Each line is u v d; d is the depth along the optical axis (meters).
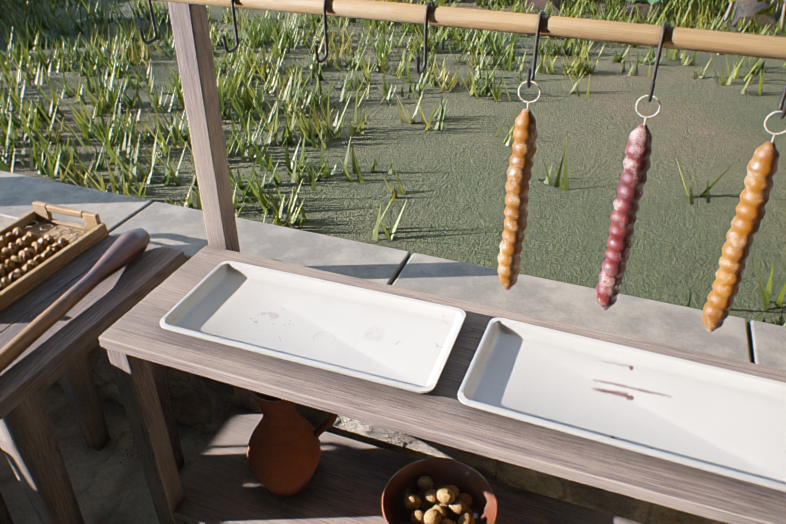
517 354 1.058
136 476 1.672
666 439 0.909
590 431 0.921
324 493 1.369
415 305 1.146
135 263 1.361
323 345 1.074
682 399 0.974
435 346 1.074
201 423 1.779
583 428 0.926
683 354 1.065
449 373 1.026
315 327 1.113
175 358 1.052
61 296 1.204
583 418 0.942
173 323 1.114
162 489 1.287
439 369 1.001
